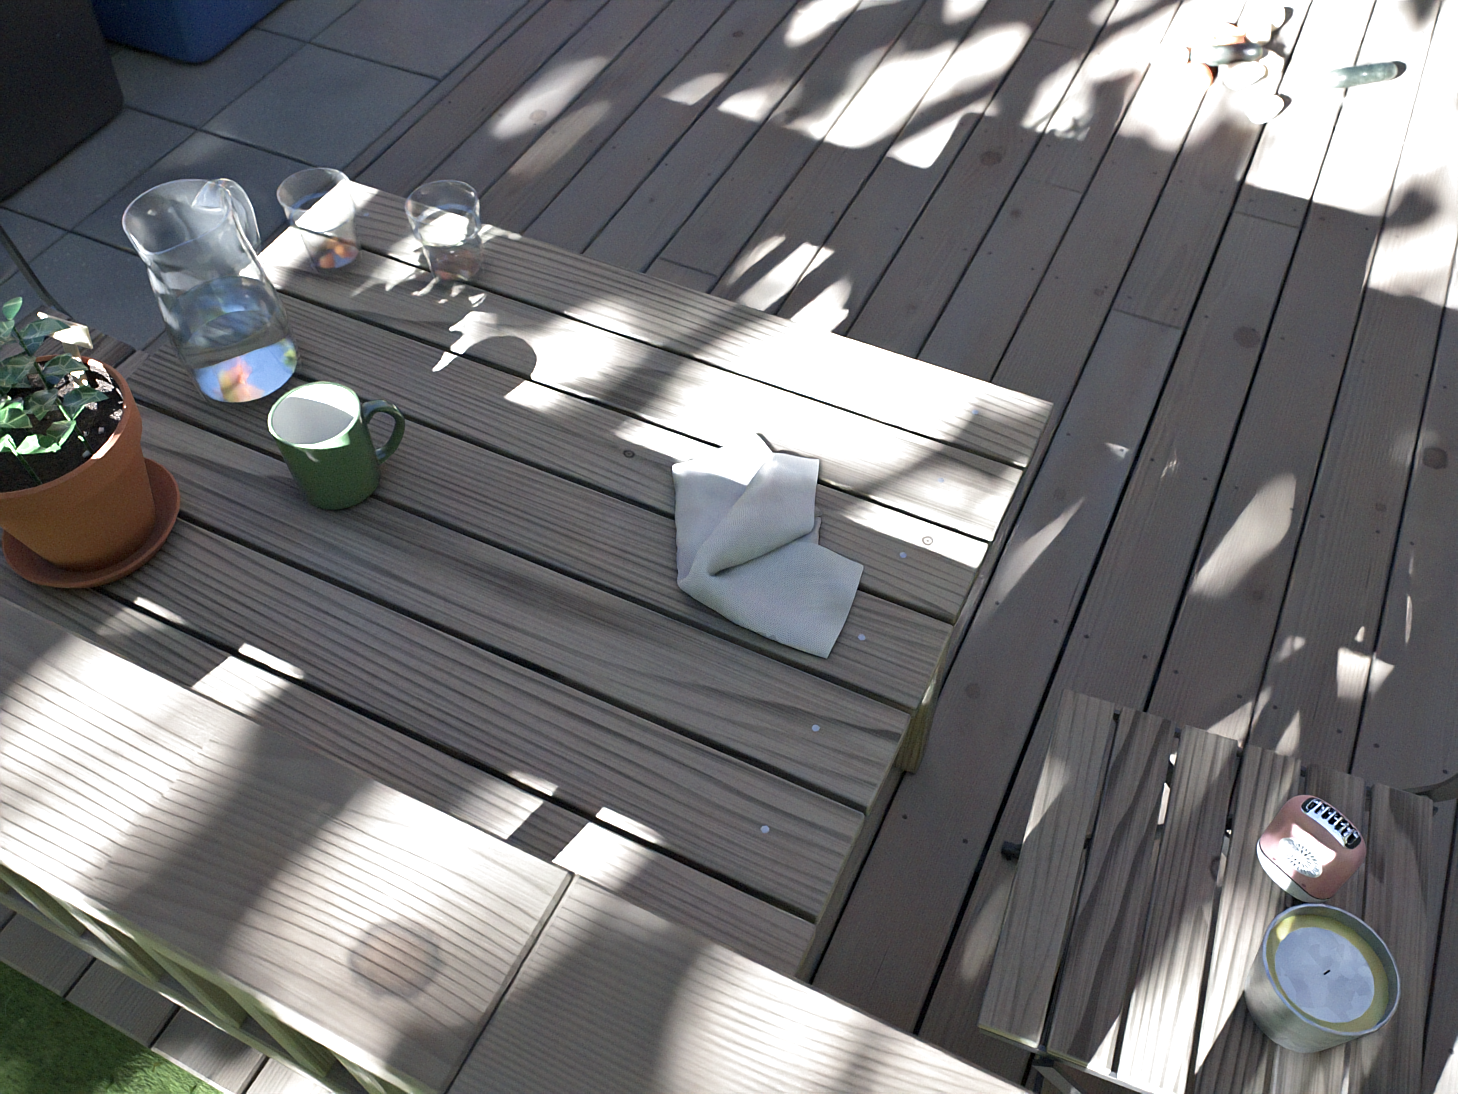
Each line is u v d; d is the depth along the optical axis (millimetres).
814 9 3118
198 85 2952
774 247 2552
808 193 2661
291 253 1444
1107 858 1249
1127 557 2050
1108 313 2473
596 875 972
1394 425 2222
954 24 3065
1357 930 1117
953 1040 1583
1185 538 2072
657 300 1383
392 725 1068
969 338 2377
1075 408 2260
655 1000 686
